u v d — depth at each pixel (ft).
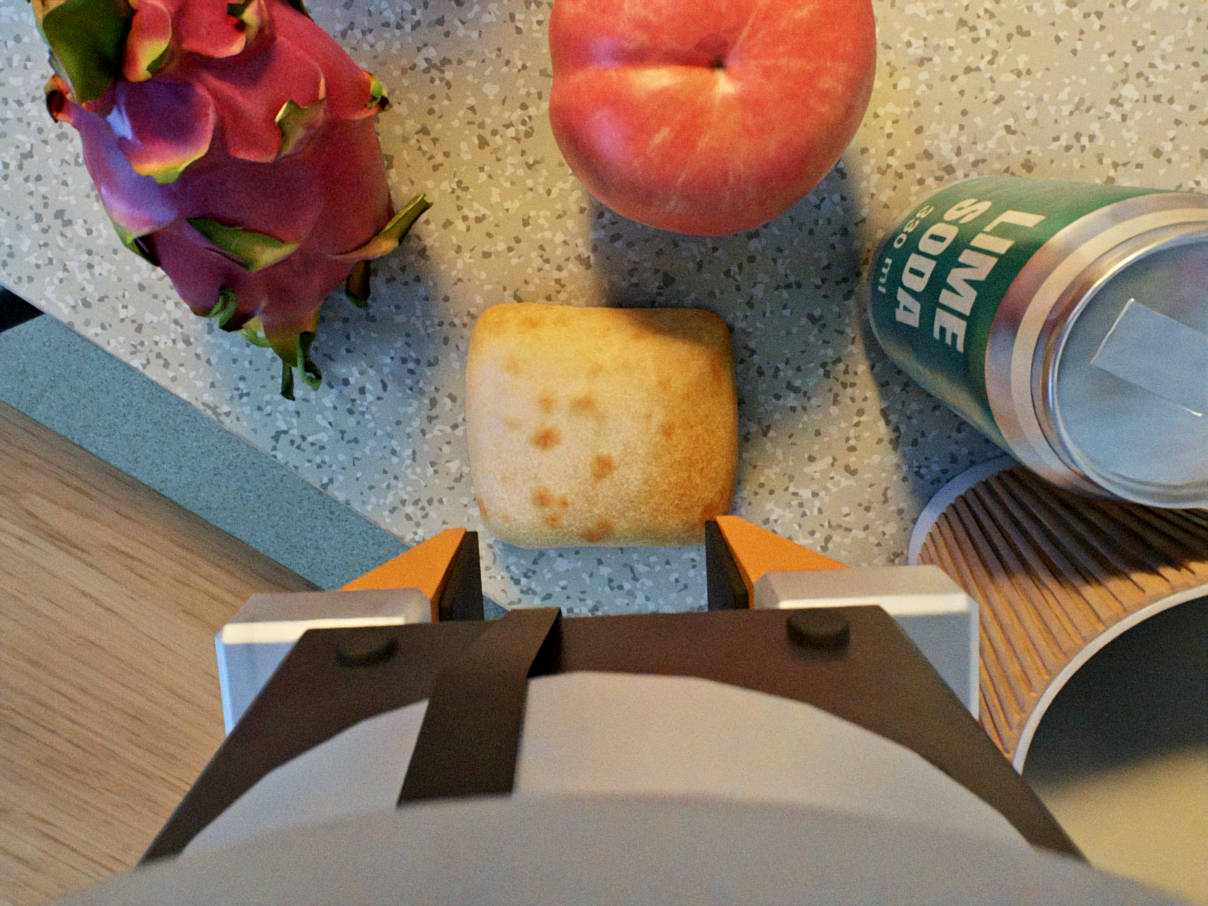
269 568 1.447
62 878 0.943
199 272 0.744
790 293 0.932
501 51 0.889
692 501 0.865
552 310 0.886
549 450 0.851
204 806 0.221
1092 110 0.877
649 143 0.673
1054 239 0.589
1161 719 0.865
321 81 0.692
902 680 0.262
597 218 0.923
